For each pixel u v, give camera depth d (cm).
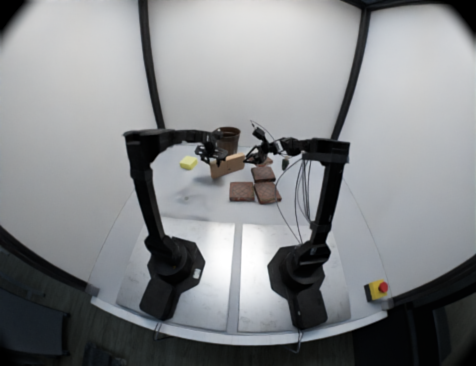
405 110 35.4
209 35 56.4
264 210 68.4
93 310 78.4
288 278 41.3
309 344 75.5
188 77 73.6
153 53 61.1
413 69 24.9
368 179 63.1
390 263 42.5
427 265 24.9
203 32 55.0
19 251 13.8
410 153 36.7
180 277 43.1
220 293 43.2
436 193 25.7
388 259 44.2
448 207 20.6
